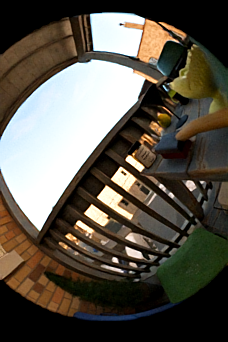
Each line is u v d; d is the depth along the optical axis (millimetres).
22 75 331
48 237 406
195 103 160
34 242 369
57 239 419
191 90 58
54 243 394
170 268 141
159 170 224
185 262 109
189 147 139
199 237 155
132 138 433
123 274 362
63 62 627
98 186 451
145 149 290
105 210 405
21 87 495
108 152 427
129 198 410
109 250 393
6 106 486
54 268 282
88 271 373
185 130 105
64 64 645
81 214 411
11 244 184
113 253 380
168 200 407
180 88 72
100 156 438
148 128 439
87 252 395
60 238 387
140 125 440
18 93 530
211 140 76
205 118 57
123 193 412
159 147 189
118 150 466
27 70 324
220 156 51
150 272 365
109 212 404
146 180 417
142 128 447
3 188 445
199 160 96
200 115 122
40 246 367
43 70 545
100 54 527
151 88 190
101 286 171
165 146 166
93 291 115
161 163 237
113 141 473
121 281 223
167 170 184
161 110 461
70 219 435
